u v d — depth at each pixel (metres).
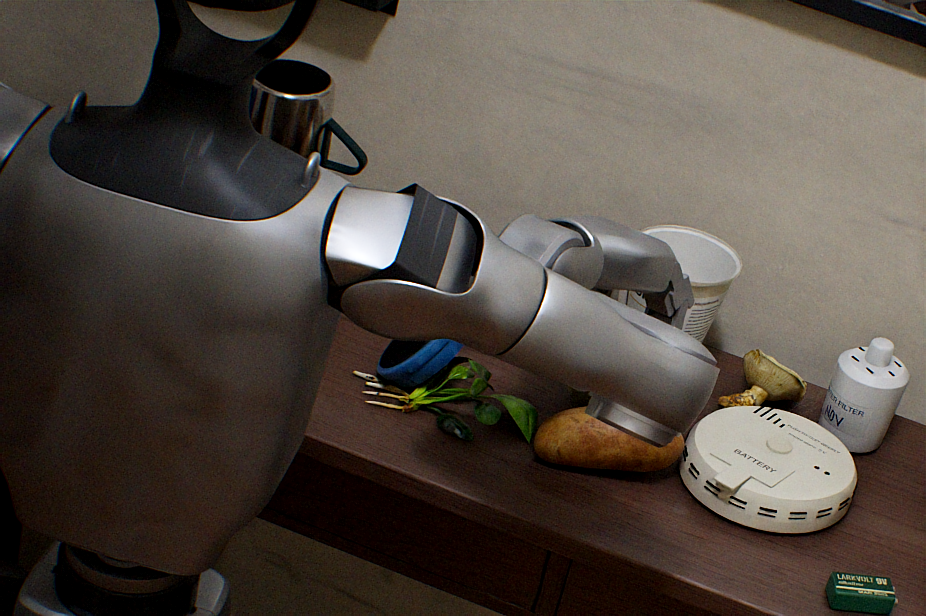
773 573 1.654
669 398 1.406
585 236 1.570
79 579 1.477
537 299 1.352
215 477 1.378
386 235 1.315
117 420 1.362
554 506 1.660
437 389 1.716
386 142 1.945
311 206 1.304
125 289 1.301
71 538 1.432
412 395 1.714
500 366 1.797
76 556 1.474
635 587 1.690
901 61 1.761
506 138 1.906
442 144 1.929
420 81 1.903
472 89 1.892
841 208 1.844
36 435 1.382
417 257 1.309
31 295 1.317
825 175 1.833
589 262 1.545
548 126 1.888
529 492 1.667
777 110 1.816
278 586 2.252
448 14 1.862
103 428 1.368
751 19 1.782
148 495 1.396
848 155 1.817
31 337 1.335
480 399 1.752
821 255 1.872
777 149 1.834
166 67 1.275
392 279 1.307
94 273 1.299
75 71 2.007
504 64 1.870
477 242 1.381
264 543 2.228
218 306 1.299
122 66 1.989
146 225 1.282
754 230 1.879
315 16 1.902
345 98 1.935
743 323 1.929
